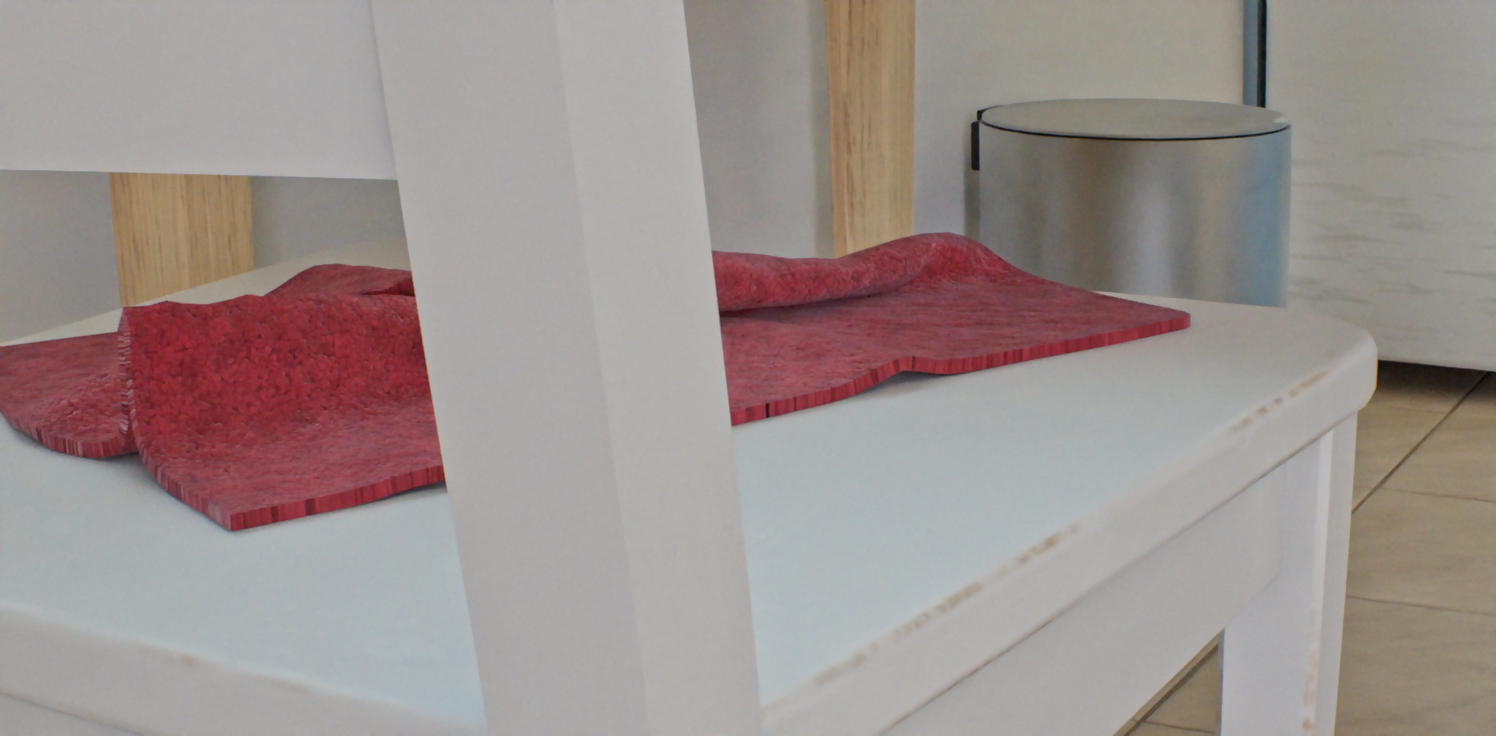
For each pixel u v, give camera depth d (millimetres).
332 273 714
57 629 442
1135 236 1679
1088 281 1698
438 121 333
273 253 1152
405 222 344
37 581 466
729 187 1550
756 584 458
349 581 464
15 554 485
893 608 441
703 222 356
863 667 420
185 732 426
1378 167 2446
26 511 518
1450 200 2411
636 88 335
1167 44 2301
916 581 457
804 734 403
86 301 1038
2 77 383
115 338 689
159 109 371
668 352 351
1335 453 674
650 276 344
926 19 1795
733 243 1562
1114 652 554
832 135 1534
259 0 359
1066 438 564
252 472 533
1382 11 2406
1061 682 524
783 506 512
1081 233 1692
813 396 600
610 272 334
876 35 1500
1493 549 1929
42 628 444
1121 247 1683
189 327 557
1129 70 2209
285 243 1159
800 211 1642
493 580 363
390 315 598
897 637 431
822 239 1676
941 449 556
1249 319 698
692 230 353
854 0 1502
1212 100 2446
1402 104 2417
